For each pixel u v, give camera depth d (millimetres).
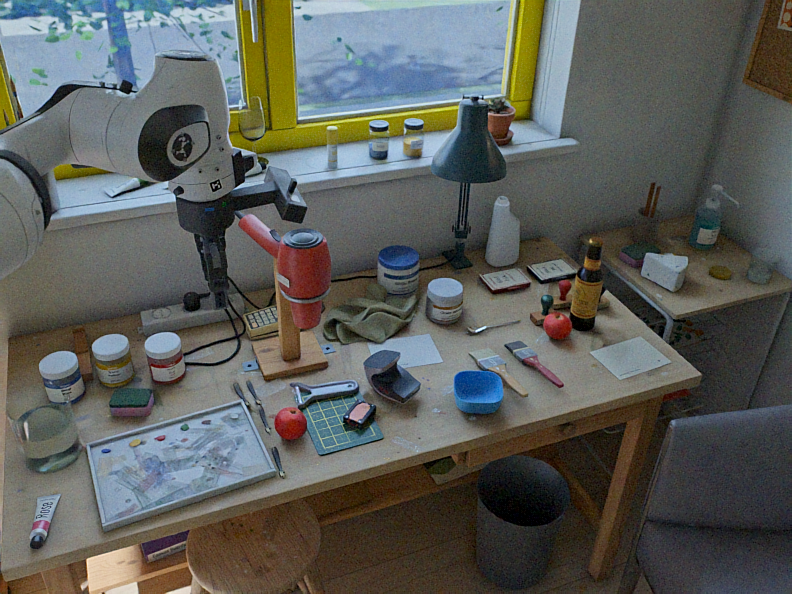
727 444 1569
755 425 1583
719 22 1993
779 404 2178
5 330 1694
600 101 1983
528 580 2037
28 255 715
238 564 1556
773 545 1613
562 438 1654
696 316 2432
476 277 1951
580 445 2519
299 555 1576
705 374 2375
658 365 1668
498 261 1979
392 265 1810
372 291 1844
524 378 1620
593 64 1912
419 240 2001
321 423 1484
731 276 2028
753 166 2104
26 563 1207
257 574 1536
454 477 2103
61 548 1231
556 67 1944
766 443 1574
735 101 2120
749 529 1664
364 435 1460
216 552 1578
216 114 924
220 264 1001
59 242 1634
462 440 1461
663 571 1657
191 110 876
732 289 1974
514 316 1811
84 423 1471
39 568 1221
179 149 864
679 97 2078
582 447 2511
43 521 1250
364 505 2020
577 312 1744
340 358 1659
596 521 2045
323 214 1847
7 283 1638
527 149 1927
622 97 2003
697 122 2152
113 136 843
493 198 2020
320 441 1444
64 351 1514
